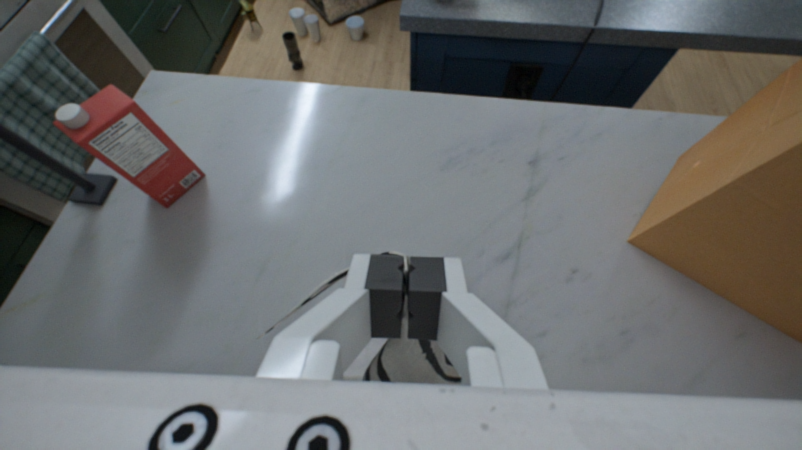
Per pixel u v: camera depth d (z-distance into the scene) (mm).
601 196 620
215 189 637
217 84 756
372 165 656
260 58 2037
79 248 588
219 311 538
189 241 591
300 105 726
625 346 508
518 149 669
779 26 719
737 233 425
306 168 655
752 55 1999
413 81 936
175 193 615
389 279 86
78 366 505
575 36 748
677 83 1908
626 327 520
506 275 558
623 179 636
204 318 533
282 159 665
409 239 588
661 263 564
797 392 479
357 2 2128
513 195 624
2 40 947
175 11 1562
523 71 860
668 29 719
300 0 2280
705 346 507
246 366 502
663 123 693
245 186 639
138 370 502
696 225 460
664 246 532
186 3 1677
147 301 546
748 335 513
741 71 1943
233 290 552
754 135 429
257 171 653
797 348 504
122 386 51
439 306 85
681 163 587
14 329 529
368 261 92
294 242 588
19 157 963
